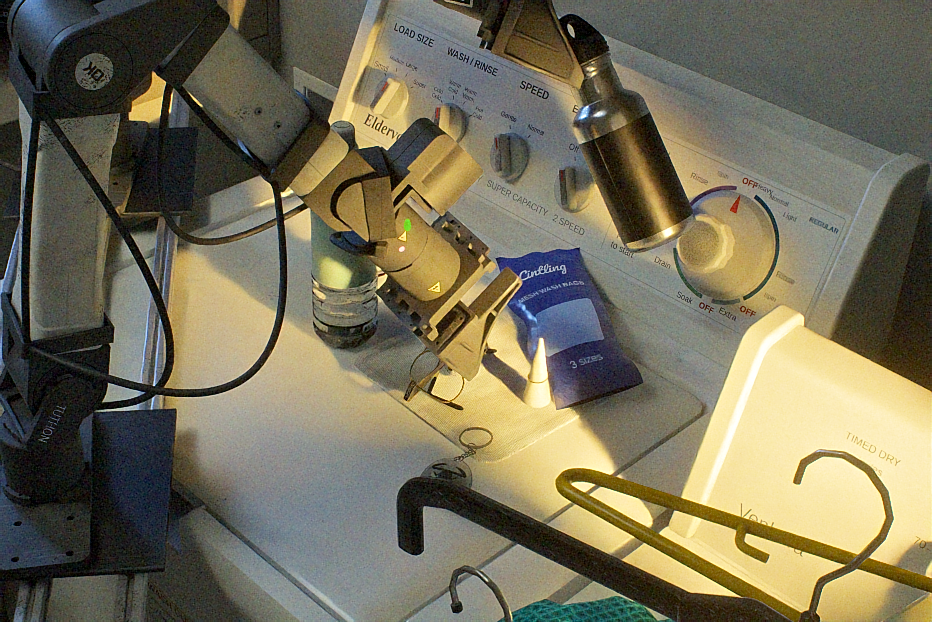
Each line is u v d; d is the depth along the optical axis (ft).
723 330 4.534
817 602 2.081
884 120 4.492
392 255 3.929
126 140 5.149
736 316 4.504
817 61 4.586
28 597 3.529
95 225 3.400
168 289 4.656
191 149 5.402
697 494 3.820
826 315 4.286
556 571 3.761
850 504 3.556
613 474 4.122
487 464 4.098
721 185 4.539
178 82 3.278
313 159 3.603
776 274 4.418
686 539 3.854
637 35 5.088
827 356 3.650
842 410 3.551
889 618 2.615
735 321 4.506
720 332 4.541
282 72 6.756
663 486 4.053
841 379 3.579
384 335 4.603
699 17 4.859
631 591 2.336
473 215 5.174
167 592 4.223
